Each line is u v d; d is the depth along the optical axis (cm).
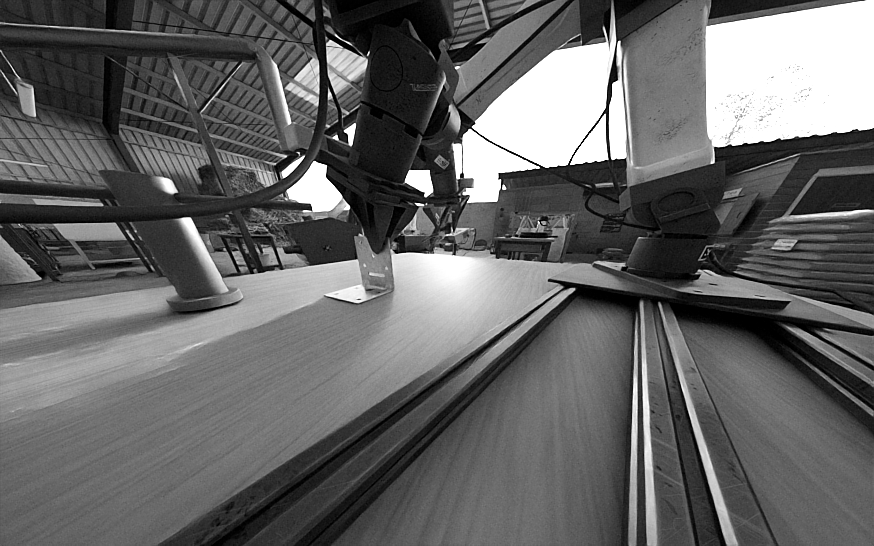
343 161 17.4
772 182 314.8
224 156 888.2
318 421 8.0
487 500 5.7
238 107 654.9
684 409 7.3
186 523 5.2
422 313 18.7
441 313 18.8
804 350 11.5
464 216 876.8
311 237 260.6
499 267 43.7
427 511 5.5
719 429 6.3
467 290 26.2
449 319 17.5
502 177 592.8
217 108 653.4
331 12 13.2
